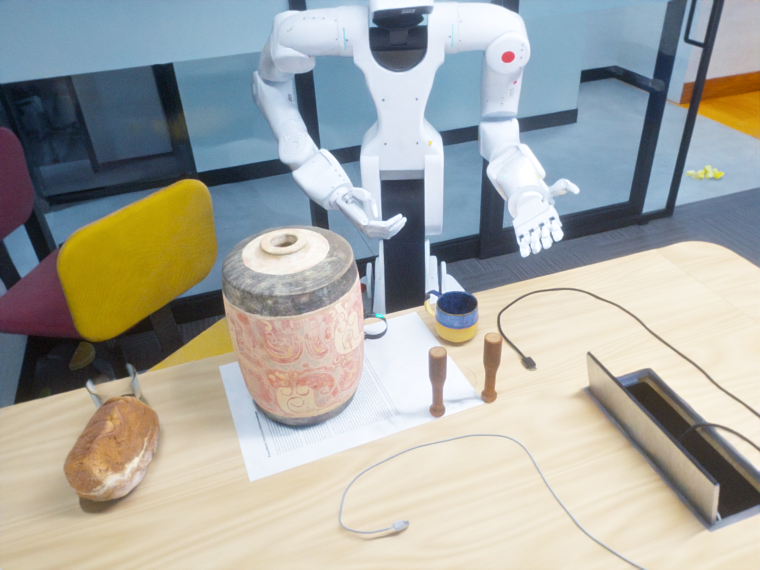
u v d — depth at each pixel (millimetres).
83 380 2304
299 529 911
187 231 1578
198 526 922
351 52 1325
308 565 864
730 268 1429
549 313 1316
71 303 1385
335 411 1076
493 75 1386
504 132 1455
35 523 938
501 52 1316
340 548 884
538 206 1114
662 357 1188
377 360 1213
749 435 1023
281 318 923
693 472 874
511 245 2885
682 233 3009
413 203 1549
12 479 1009
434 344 1246
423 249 1604
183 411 1120
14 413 1133
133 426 990
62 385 2285
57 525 934
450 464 998
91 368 2358
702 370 1147
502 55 1321
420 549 877
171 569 867
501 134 1445
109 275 1422
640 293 1363
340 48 1314
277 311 917
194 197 1560
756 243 2907
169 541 904
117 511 950
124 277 1461
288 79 1539
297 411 1034
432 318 1318
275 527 916
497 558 861
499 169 1274
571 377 1153
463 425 1066
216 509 946
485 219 2756
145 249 1478
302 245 957
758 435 1022
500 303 1353
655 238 2981
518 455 1008
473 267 2833
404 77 1350
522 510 923
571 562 852
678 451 890
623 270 1440
